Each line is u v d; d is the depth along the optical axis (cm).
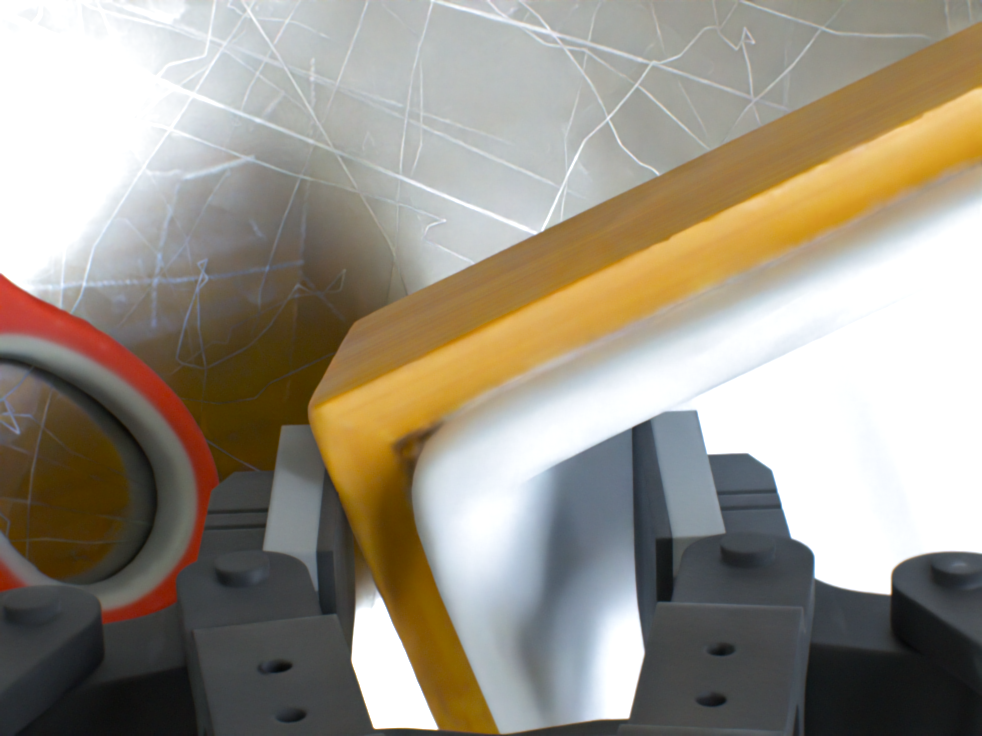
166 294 41.2
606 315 28.4
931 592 25.3
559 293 28.2
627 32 44.6
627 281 28.4
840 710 25.7
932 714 25.5
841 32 46.4
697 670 22.9
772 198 28.5
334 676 23.0
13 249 40.2
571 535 30.6
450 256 43.2
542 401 27.5
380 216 42.7
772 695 22.4
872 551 32.3
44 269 40.4
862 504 32.0
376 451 28.2
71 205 40.6
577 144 44.2
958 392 31.8
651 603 28.0
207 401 41.5
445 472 27.3
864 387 31.1
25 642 25.0
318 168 42.3
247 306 41.8
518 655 28.2
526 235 43.8
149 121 41.1
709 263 28.6
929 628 25.0
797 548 26.3
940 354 31.5
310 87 42.2
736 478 29.3
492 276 30.3
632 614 31.6
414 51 43.0
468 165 43.4
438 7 43.2
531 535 29.1
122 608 39.7
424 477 27.4
